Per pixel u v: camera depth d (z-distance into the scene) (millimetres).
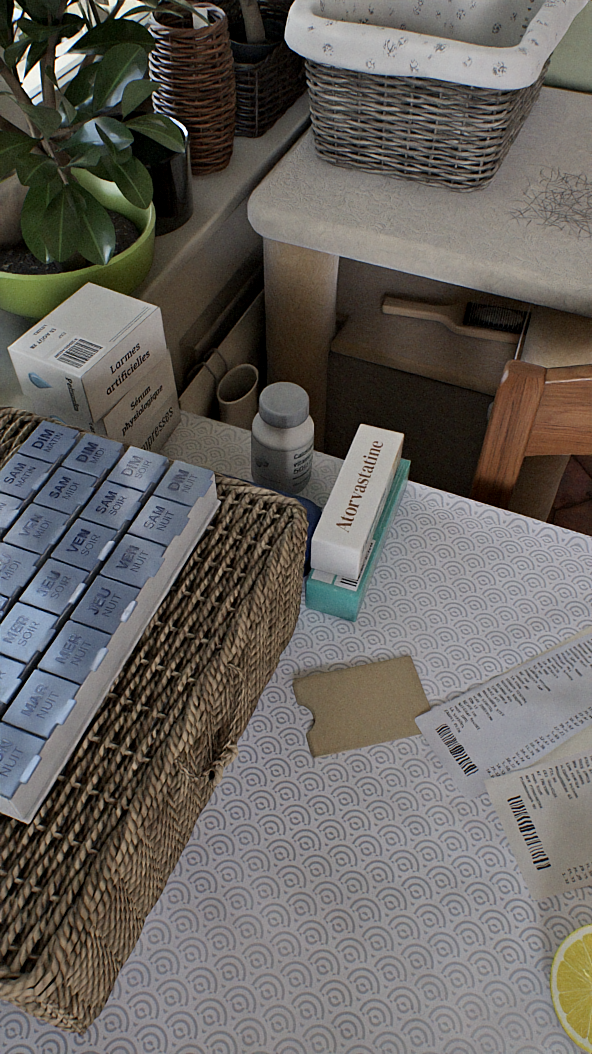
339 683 596
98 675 438
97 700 445
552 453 718
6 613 456
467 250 838
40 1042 460
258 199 899
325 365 1057
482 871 518
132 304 655
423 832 533
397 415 1074
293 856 523
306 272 938
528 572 662
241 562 509
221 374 998
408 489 716
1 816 453
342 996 475
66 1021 416
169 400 733
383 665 606
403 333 1035
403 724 577
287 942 492
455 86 821
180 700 452
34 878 393
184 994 475
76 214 554
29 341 627
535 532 687
